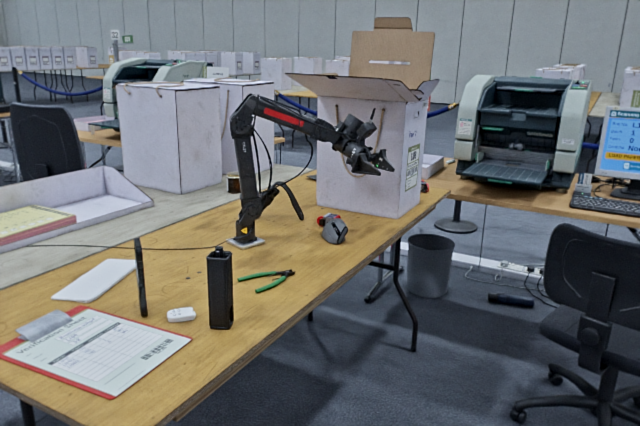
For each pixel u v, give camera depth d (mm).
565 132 2348
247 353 1096
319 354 2455
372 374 2317
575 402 1965
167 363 1045
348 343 2551
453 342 2583
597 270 1629
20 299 1283
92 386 963
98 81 17139
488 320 2800
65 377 988
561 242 1700
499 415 2080
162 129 2141
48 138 2491
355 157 1534
